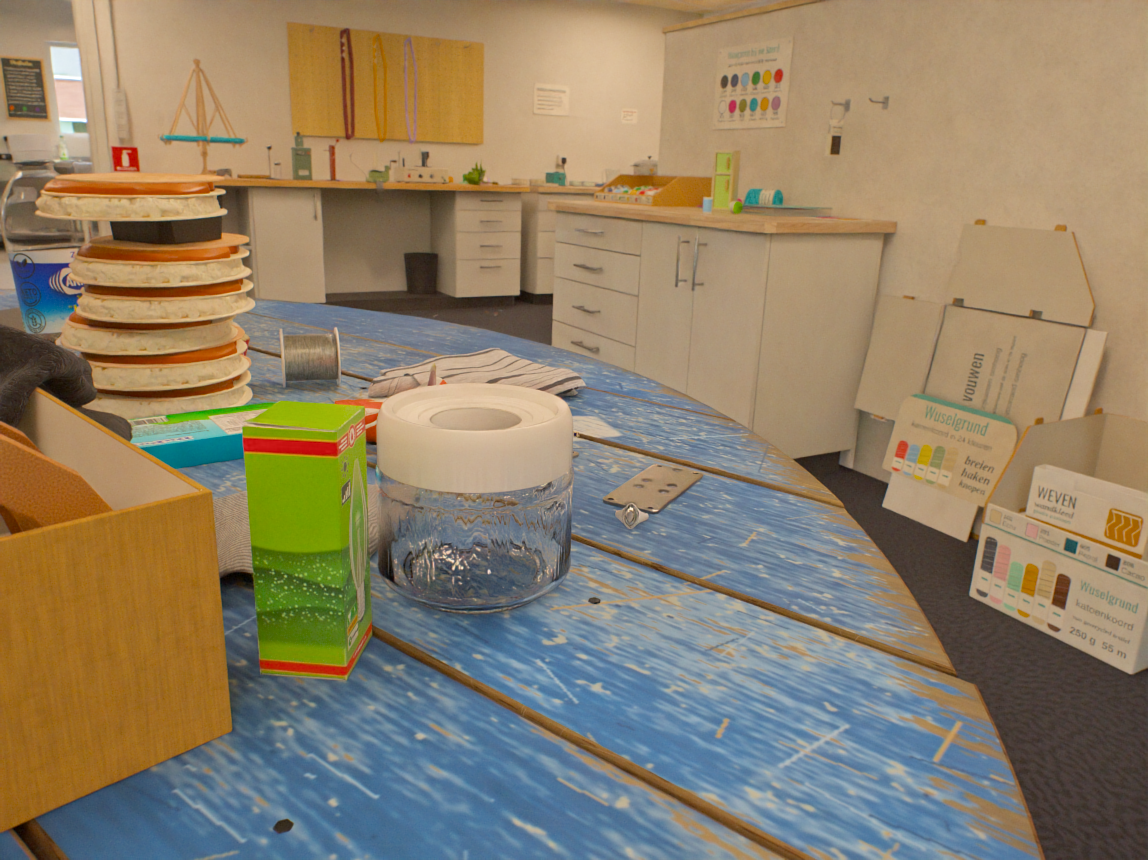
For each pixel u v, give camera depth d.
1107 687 1.761
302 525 0.342
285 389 0.824
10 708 0.267
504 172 6.693
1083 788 1.462
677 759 0.320
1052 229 2.334
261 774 0.304
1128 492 1.879
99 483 0.376
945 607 2.072
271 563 0.348
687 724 0.340
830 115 2.908
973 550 2.402
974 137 2.505
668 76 3.723
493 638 0.398
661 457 0.665
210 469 0.603
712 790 0.304
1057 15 2.261
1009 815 0.297
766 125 3.231
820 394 2.830
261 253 5.453
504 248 6.236
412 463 0.395
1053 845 1.332
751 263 2.620
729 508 0.565
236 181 5.207
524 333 5.386
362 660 0.376
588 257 3.451
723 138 3.456
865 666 0.385
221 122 5.667
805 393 2.796
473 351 1.023
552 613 0.422
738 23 3.310
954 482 2.507
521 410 0.449
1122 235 2.180
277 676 0.363
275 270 5.520
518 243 6.279
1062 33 2.255
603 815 0.290
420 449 0.390
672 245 2.957
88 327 0.702
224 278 0.710
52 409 0.405
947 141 2.582
